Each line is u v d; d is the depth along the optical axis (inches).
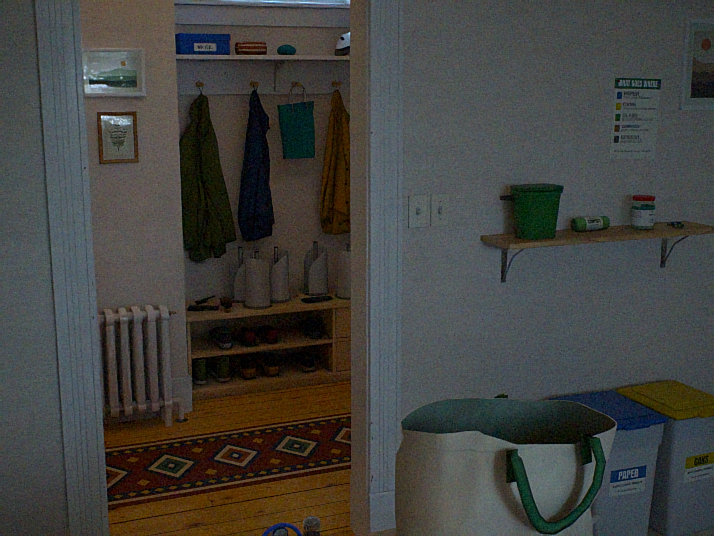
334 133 210.79
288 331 214.22
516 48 130.53
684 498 137.32
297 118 206.69
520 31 130.30
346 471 162.13
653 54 139.28
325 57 200.41
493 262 135.27
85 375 115.32
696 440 135.78
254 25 203.12
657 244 145.83
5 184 108.71
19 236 110.30
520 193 128.46
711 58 142.90
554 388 143.31
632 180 141.90
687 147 144.69
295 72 208.27
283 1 207.67
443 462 65.43
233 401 197.38
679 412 134.10
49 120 108.67
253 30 203.91
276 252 206.12
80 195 111.46
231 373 207.98
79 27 107.93
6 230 109.64
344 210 214.27
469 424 72.24
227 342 199.73
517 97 131.96
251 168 204.55
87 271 113.17
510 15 129.28
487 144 131.49
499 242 128.86
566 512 67.36
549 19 131.68
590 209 139.96
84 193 111.36
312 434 178.51
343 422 184.73
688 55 141.19
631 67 138.23
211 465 164.35
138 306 183.63
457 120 129.08
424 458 66.35
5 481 114.72
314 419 186.39
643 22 137.63
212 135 200.19
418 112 126.67
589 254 141.34
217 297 211.53
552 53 132.82
